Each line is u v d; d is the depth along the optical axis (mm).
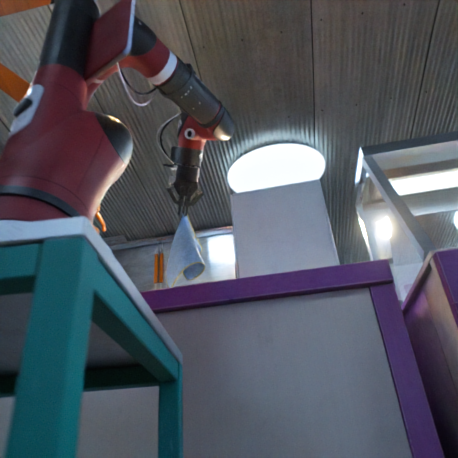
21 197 462
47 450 209
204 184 3297
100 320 340
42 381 227
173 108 2698
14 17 2195
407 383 674
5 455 209
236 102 2682
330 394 694
